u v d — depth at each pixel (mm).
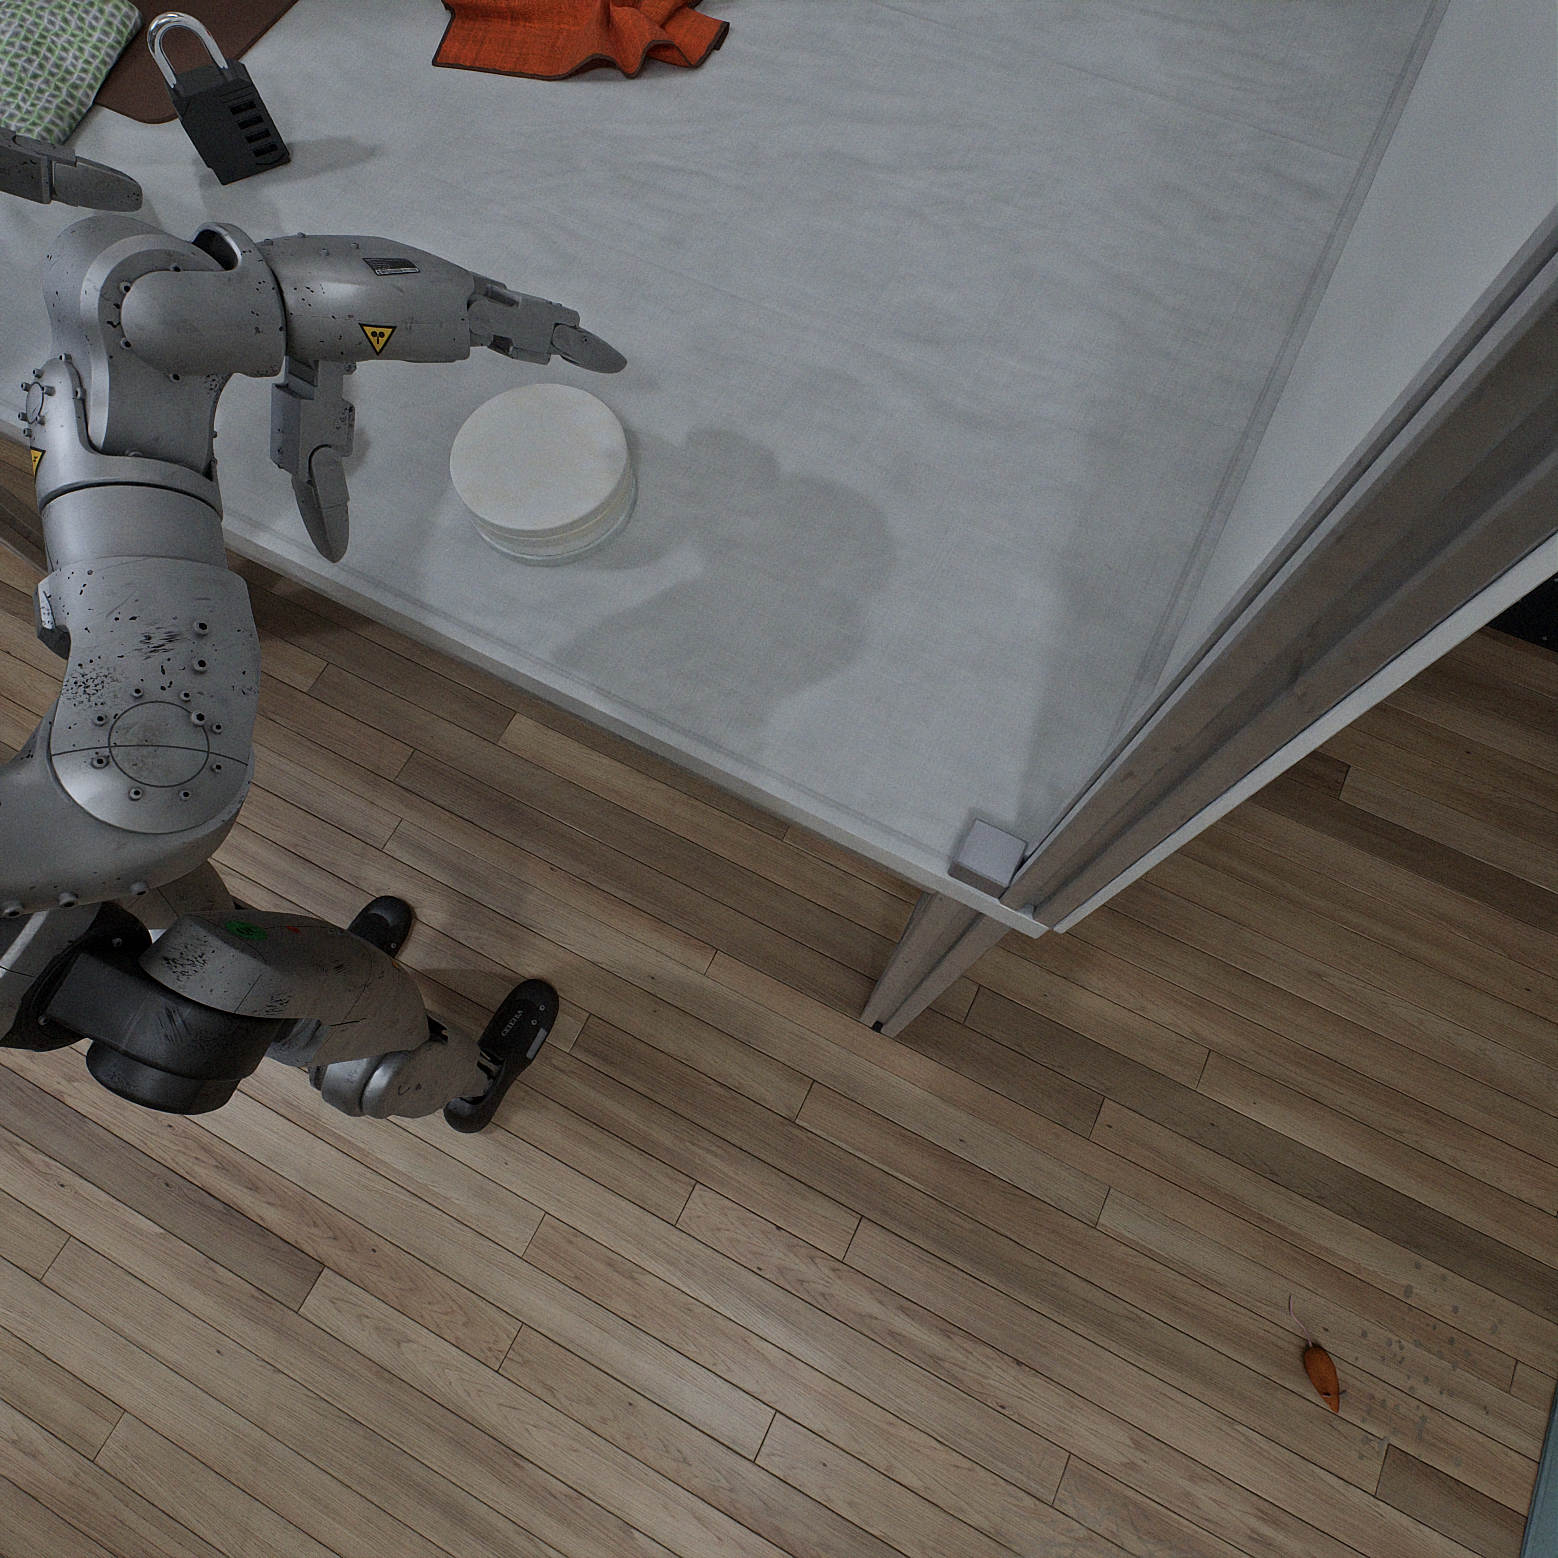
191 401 378
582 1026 1275
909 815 524
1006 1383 1131
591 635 564
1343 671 227
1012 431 608
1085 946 1300
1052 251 657
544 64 723
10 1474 1114
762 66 722
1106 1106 1231
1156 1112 1228
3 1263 1189
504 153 696
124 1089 585
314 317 392
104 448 359
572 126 704
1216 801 309
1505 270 163
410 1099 941
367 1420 1127
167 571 353
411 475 603
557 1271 1177
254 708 370
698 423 613
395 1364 1146
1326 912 1310
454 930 1319
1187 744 288
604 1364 1143
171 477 365
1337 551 197
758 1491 1098
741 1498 1096
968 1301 1160
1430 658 210
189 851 350
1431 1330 1143
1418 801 1361
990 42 727
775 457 604
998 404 615
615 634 564
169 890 847
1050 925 497
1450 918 1306
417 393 625
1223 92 706
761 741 540
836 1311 1158
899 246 661
